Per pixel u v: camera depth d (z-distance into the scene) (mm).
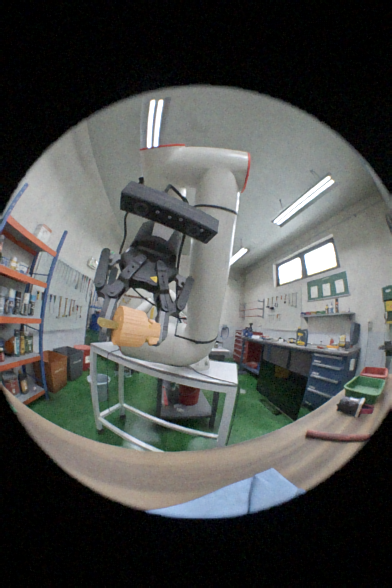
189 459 127
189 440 837
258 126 654
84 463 56
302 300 2357
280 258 3105
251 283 4357
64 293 1411
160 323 145
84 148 662
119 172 1377
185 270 4294
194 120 692
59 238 1095
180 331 311
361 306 1164
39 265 849
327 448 88
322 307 1884
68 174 730
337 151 463
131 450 121
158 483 72
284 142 755
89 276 2053
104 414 725
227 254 217
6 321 329
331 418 167
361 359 1008
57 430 82
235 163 140
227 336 4272
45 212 701
